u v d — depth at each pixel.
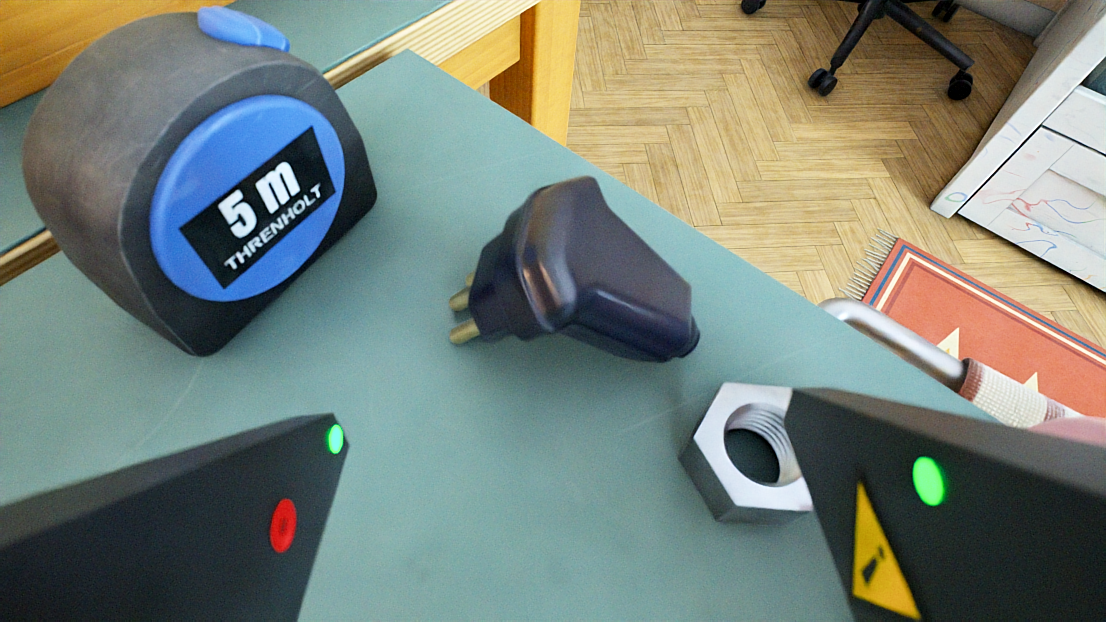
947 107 1.454
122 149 0.114
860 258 1.179
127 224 0.117
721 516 0.141
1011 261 1.201
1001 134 1.082
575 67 1.440
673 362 0.167
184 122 0.117
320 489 0.100
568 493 0.146
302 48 0.230
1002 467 0.053
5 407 0.148
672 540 0.142
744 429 0.158
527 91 0.405
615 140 1.313
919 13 1.672
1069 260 1.150
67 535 0.051
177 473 0.066
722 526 0.144
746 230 1.198
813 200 1.256
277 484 0.086
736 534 0.143
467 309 0.172
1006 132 1.075
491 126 0.214
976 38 1.623
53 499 0.059
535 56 0.379
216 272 0.139
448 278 0.177
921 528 0.066
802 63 1.510
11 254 0.175
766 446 0.156
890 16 1.485
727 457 0.137
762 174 1.286
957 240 1.222
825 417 0.091
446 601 0.132
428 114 0.215
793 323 0.177
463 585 0.133
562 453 0.151
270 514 0.084
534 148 0.209
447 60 0.333
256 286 0.154
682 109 1.383
